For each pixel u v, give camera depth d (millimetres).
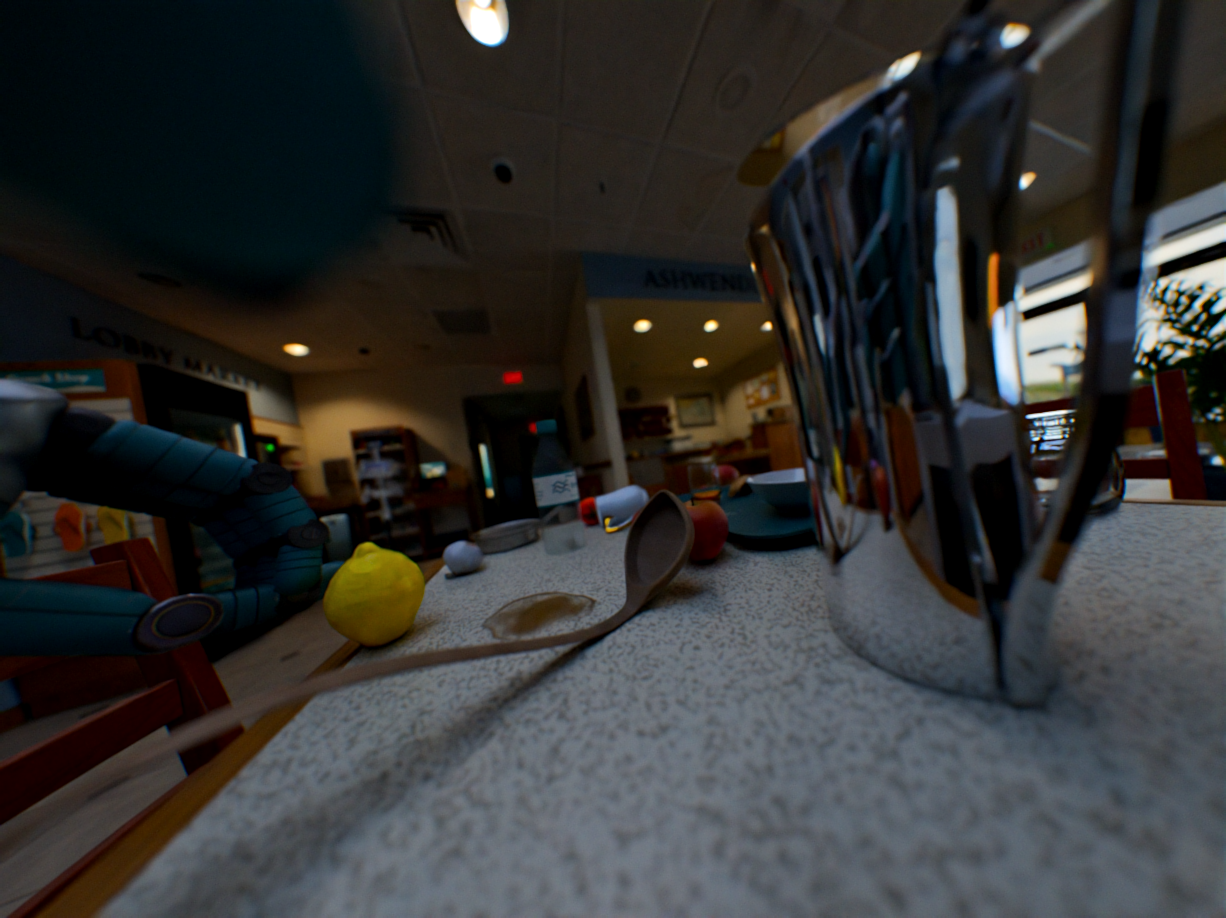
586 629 206
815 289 134
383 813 112
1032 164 2329
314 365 3633
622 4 1174
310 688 112
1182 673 115
